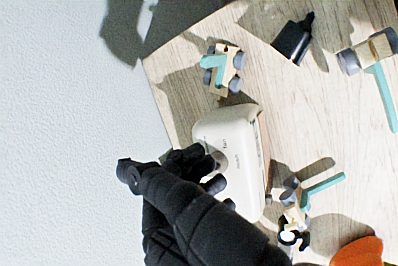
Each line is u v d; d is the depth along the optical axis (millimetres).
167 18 467
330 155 221
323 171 232
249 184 211
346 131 202
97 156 270
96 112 281
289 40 169
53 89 233
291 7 195
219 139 212
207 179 239
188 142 347
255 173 211
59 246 202
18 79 198
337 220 236
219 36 257
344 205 225
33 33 217
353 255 199
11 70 191
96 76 290
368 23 153
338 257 217
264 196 235
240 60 232
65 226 214
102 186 267
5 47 186
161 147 372
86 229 234
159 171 91
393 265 168
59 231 207
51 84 232
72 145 244
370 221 206
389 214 188
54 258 193
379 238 201
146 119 356
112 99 307
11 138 184
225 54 239
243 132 198
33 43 216
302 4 187
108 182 275
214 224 61
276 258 51
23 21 206
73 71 260
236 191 220
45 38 230
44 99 222
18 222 173
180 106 332
